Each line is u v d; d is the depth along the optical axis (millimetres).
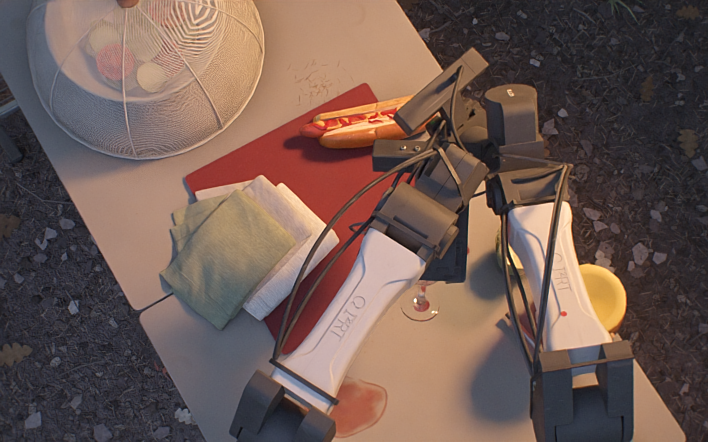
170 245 1705
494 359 1660
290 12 1801
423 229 1225
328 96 1765
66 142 1746
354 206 1715
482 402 1644
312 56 1782
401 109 1422
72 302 2518
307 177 1727
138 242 1706
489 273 1693
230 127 1752
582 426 1234
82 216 1716
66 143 1746
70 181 1730
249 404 1196
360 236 1703
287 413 1239
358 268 1218
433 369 1657
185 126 1682
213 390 1649
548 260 1207
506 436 1632
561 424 1227
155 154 1741
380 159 1412
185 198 1723
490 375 1654
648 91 2644
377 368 1657
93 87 1625
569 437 1236
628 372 1206
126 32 1753
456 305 1681
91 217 1716
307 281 1686
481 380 1653
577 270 1270
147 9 1774
